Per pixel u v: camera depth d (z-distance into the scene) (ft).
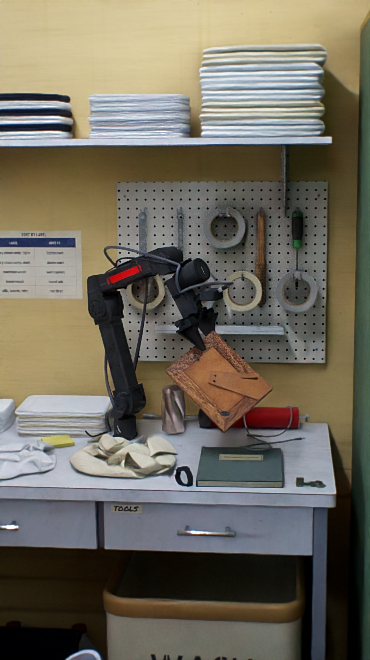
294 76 8.754
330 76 9.507
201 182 9.718
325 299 9.781
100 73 9.717
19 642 9.558
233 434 9.635
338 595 10.332
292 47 8.726
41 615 10.699
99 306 9.180
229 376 8.612
